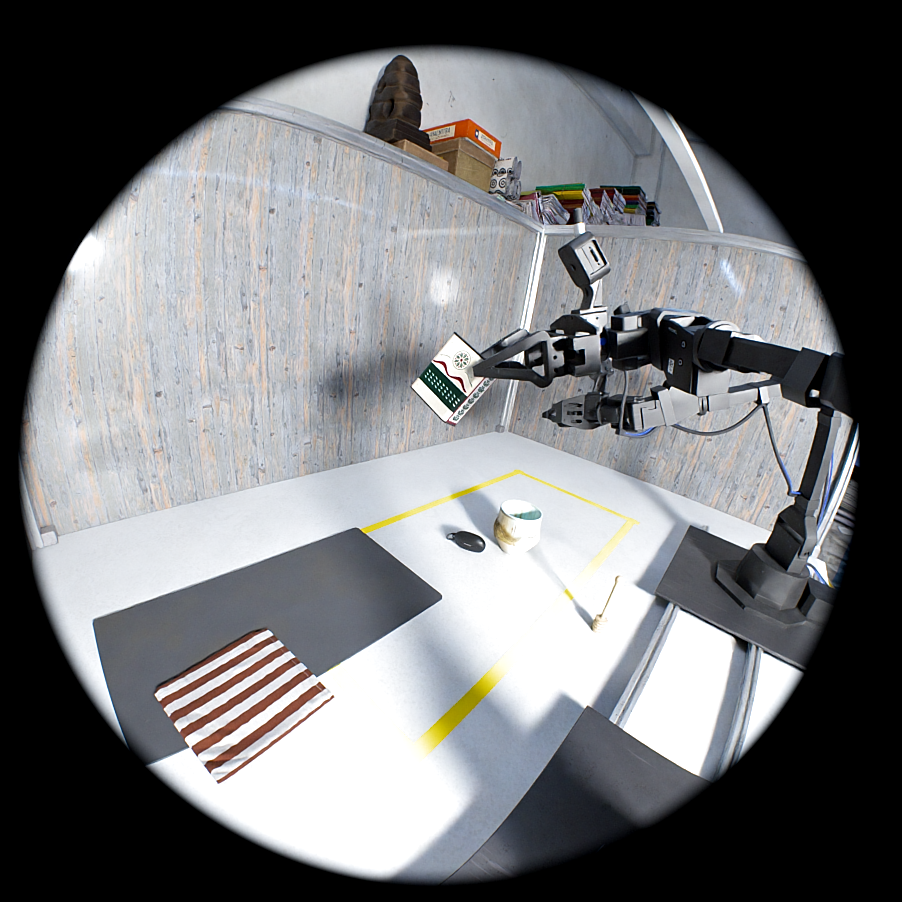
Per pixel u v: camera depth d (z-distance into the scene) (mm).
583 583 677
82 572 508
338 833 282
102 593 482
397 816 305
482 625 554
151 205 509
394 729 389
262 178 619
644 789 318
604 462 1307
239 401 754
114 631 426
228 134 540
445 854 276
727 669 504
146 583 522
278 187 646
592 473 1227
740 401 534
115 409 588
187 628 461
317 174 687
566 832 280
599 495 1065
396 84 1156
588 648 532
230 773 307
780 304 850
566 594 643
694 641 559
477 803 325
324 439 945
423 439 1228
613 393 1236
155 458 668
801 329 826
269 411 811
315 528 732
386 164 782
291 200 674
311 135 643
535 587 651
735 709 430
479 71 1612
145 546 599
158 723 335
